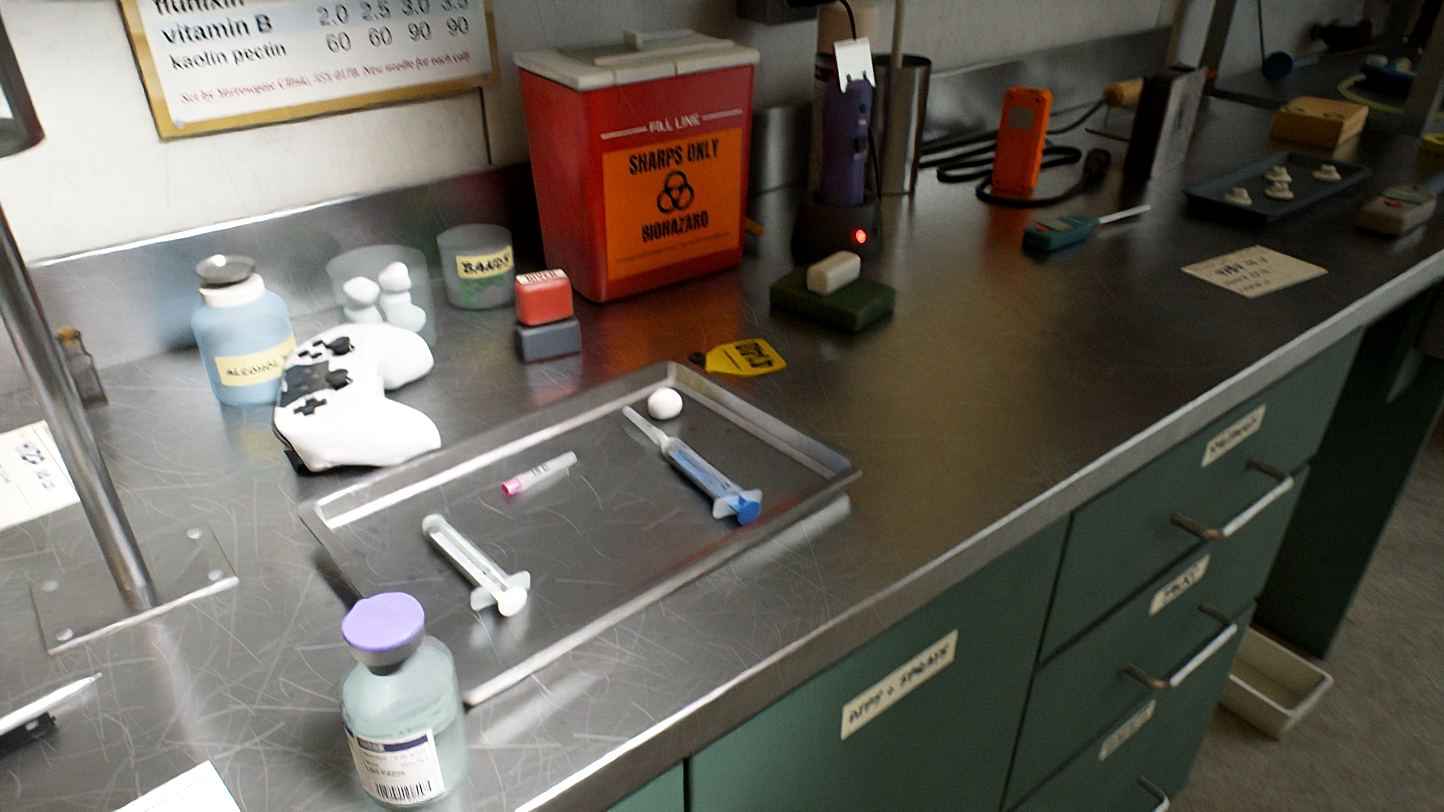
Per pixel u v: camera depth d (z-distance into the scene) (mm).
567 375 795
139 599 559
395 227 910
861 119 940
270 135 822
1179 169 1261
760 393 770
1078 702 895
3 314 472
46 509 639
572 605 558
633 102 827
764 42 1107
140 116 757
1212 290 937
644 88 827
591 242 873
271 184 839
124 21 726
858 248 985
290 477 672
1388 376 1396
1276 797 1490
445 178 921
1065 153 1322
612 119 822
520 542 606
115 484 665
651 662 524
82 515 635
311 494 655
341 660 525
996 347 836
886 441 710
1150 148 1213
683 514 631
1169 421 738
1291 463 1006
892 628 604
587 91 798
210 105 776
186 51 751
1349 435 1568
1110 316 888
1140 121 1208
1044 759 903
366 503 633
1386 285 947
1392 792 1497
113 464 686
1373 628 1801
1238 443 872
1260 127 1433
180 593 564
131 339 807
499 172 953
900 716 665
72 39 711
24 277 470
